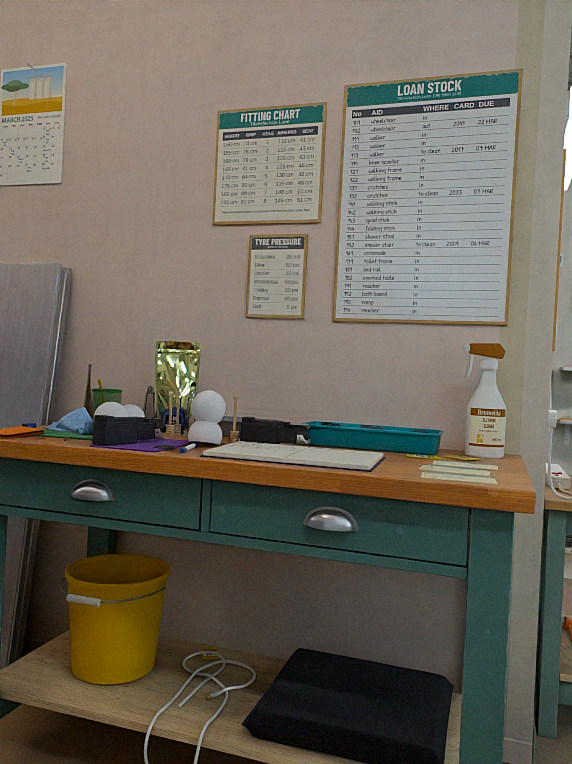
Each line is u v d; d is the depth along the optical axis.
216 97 1.814
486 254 1.585
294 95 1.744
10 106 2.021
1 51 2.037
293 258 1.735
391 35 1.666
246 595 1.779
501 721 1.090
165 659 1.644
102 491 1.314
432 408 1.629
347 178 1.691
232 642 1.791
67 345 1.959
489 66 1.593
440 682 1.475
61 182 1.963
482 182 1.588
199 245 1.828
